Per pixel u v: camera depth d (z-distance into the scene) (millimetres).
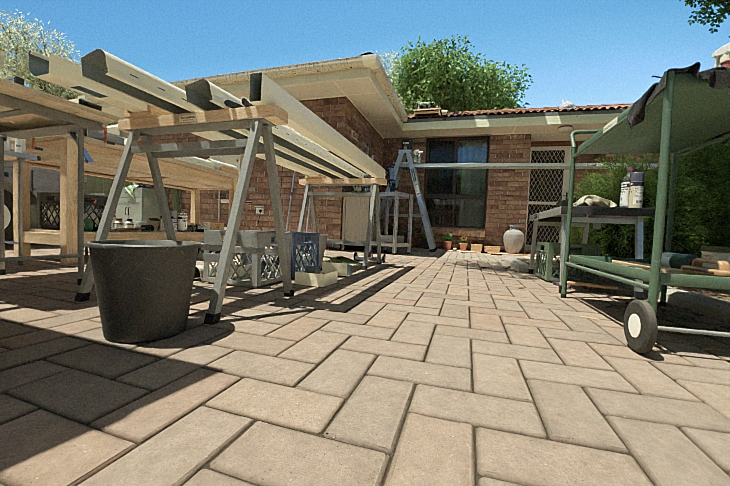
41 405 517
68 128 1448
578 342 967
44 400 528
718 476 414
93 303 1166
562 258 1833
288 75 4177
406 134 6229
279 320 1072
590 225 2912
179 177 2931
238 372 679
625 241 2477
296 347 836
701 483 402
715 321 1275
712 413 573
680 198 2458
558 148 6148
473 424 532
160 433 467
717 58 1106
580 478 411
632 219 1756
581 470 426
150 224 2949
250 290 1537
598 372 749
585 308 1441
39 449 414
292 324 1035
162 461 411
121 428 472
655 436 504
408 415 549
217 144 1192
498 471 421
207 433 474
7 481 361
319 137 1549
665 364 810
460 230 6140
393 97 4755
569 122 5125
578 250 2468
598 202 1767
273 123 1207
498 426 525
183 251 852
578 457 452
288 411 544
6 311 1005
